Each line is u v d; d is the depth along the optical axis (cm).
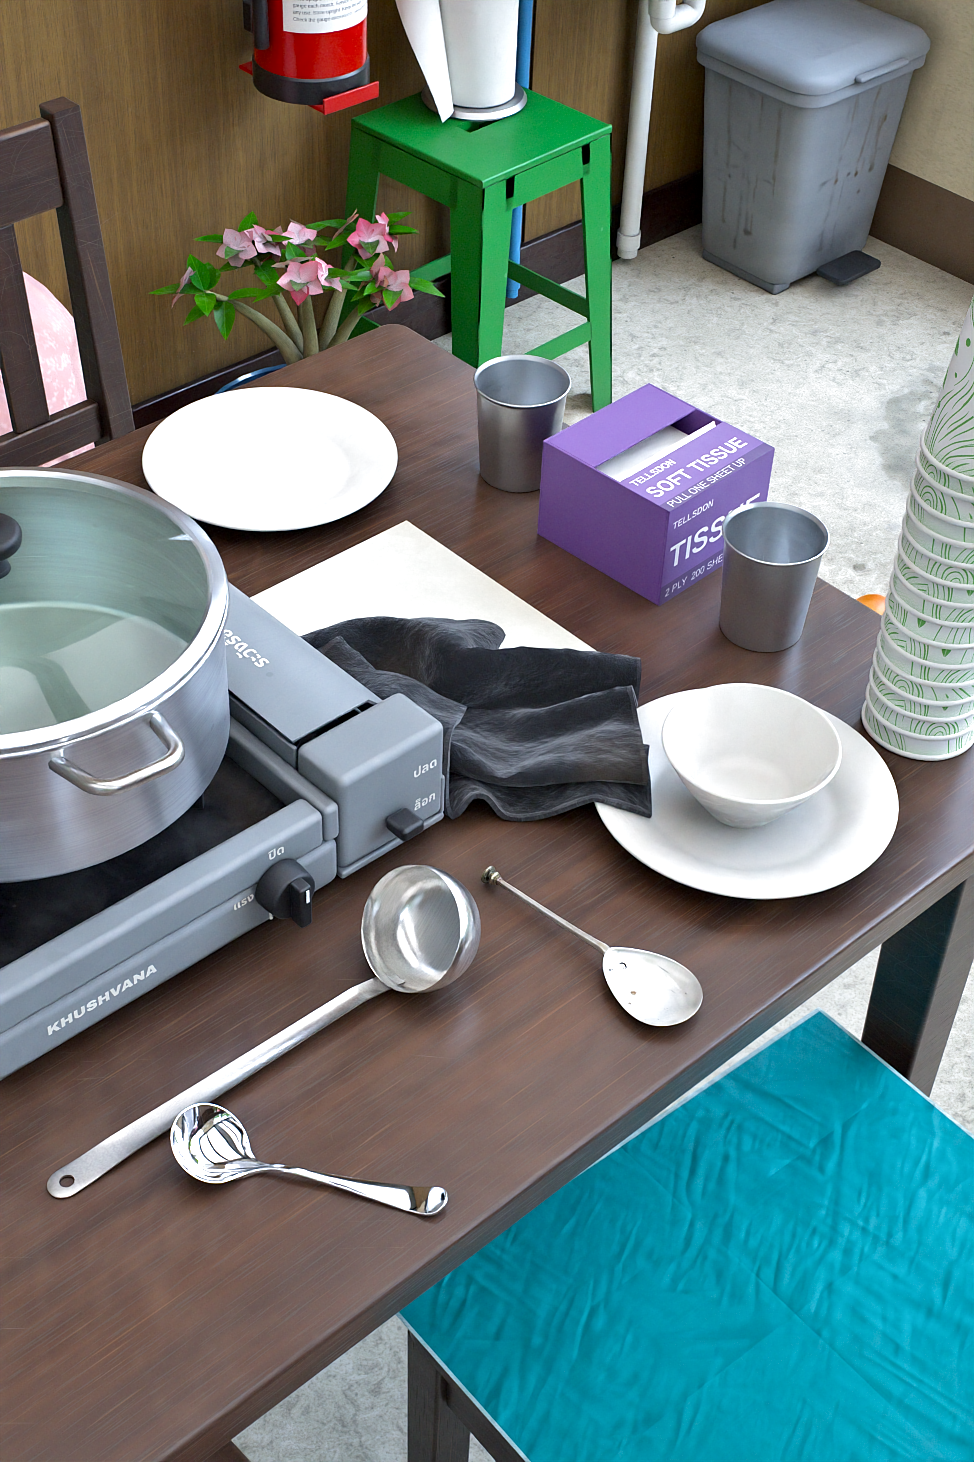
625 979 119.9
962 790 133.9
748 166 323.2
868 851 126.7
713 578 150.6
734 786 131.2
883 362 319.5
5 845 107.5
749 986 120.3
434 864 127.1
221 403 163.4
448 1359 134.3
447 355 173.4
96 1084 113.2
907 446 301.5
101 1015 114.3
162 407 287.4
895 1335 136.7
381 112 278.5
